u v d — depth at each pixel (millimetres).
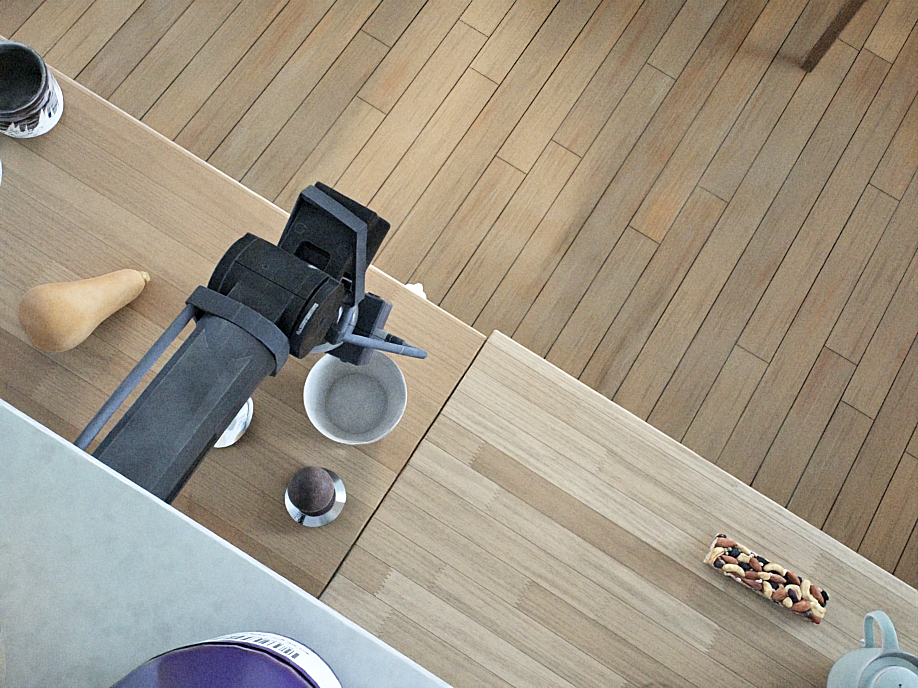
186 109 1995
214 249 969
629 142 2094
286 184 1974
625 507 944
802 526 959
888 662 852
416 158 2025
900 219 2117
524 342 1939
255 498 906
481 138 2056
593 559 926
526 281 1976
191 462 537
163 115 1985
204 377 553
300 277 587
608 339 1961
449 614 896
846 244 2085
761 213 2083
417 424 943
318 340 632
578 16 2168
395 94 2061
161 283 953
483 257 1980
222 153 1977
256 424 925
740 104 2153
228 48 2045
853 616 940
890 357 2022
